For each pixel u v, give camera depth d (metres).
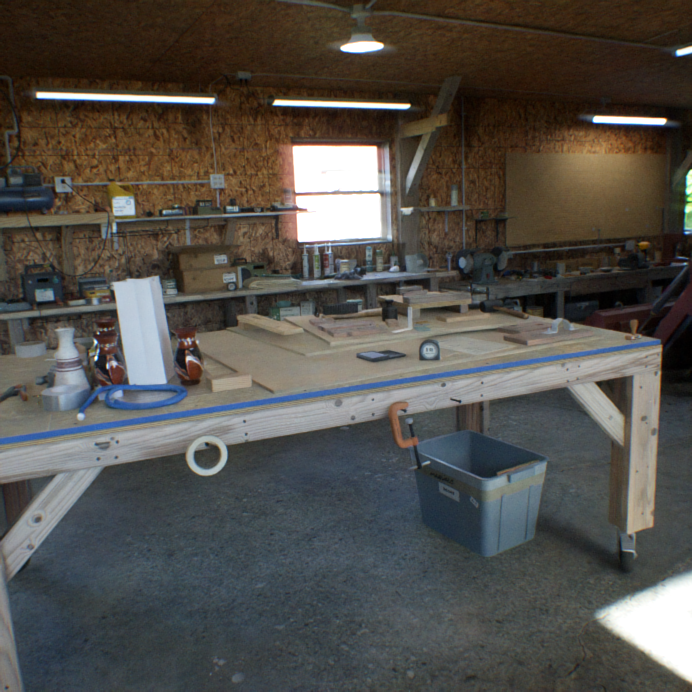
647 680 2.107
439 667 2.219
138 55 4.348
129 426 1.832
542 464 2.954
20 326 4.474
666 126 7.862
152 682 2.205
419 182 6.415
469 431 3.397
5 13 3.360
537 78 5.738
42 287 4.742
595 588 2.634
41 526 1.819
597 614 2.465
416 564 2.881
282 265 5.899
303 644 2.372
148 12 3.470
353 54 4.604
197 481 3.914
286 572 2.863
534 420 4.756
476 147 6.658
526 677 2.150
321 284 5.416
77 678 2.238
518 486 2.899
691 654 2.218
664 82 6.152
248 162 5.617
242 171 5.605
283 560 2.965
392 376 2.186
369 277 5.746
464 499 2.927
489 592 2.643
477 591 2.654
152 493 3.767
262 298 5.860
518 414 4.911
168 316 5.505
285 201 5.731
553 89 6.306
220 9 3.480
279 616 2.547
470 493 2.880
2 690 1.810
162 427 1.867
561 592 2.619
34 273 4.772
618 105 7.456
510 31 4.168
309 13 3.622
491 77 5.614
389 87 5.870
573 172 7.264
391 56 4.708
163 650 2.370
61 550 3.141
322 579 2.795
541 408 5.031
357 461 4.121
